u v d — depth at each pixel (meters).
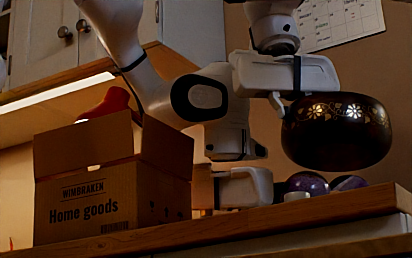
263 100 1.800
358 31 1.707
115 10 1.326
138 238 1.159
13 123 2.061
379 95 1.639
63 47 1.788
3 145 2.226
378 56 1.667
